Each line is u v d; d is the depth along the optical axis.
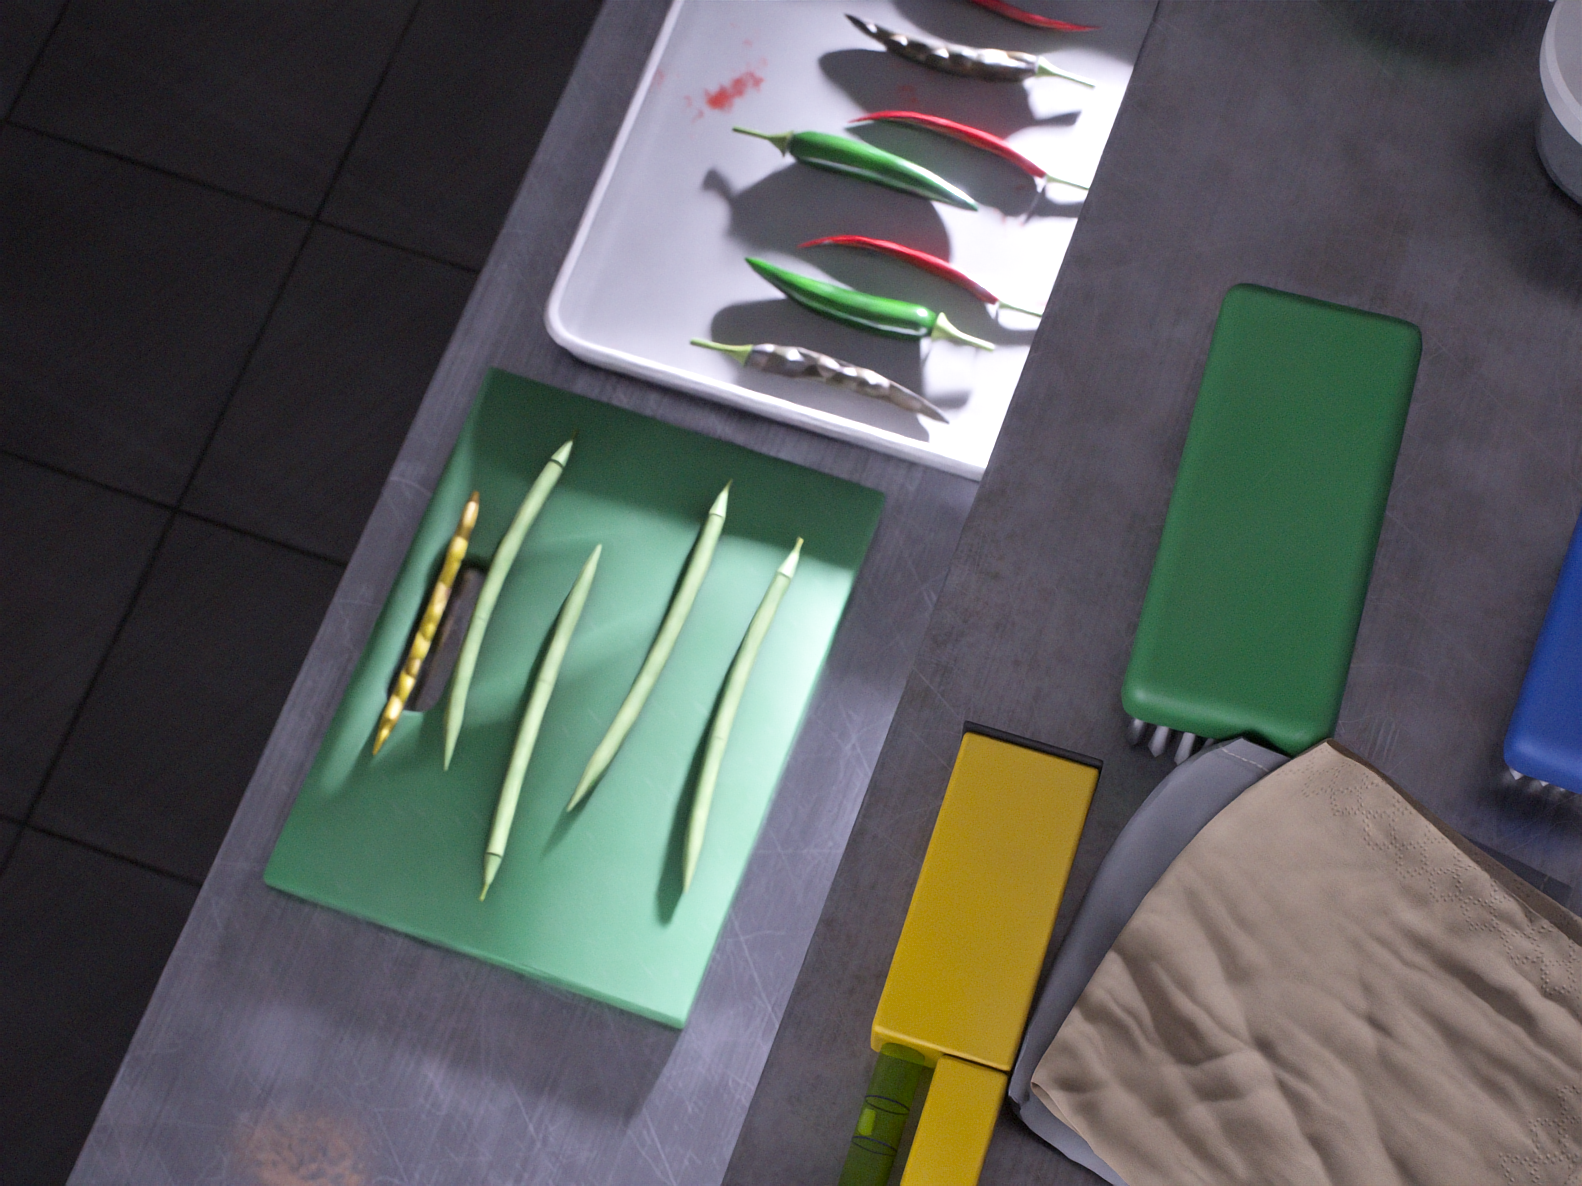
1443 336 0.889
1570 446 0.875
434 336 2.507
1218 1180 0.783
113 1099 1.377
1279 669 0.801
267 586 2.420
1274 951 0.808
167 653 2.398
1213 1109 0.791
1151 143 0.915
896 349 1.522
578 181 1.563
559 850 1.409
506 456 1.489
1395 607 0.856
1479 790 0.835
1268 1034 0.799
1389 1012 0.802
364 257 2.536
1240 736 0.802
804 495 1.480
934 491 1.494
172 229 2.547
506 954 1.390
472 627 1.443
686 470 1.485
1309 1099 0.793
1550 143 0.914
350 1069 1.382
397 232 2.545
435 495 1.480
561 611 1.450
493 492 1.481
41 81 2.603
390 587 1.475
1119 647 0.852
